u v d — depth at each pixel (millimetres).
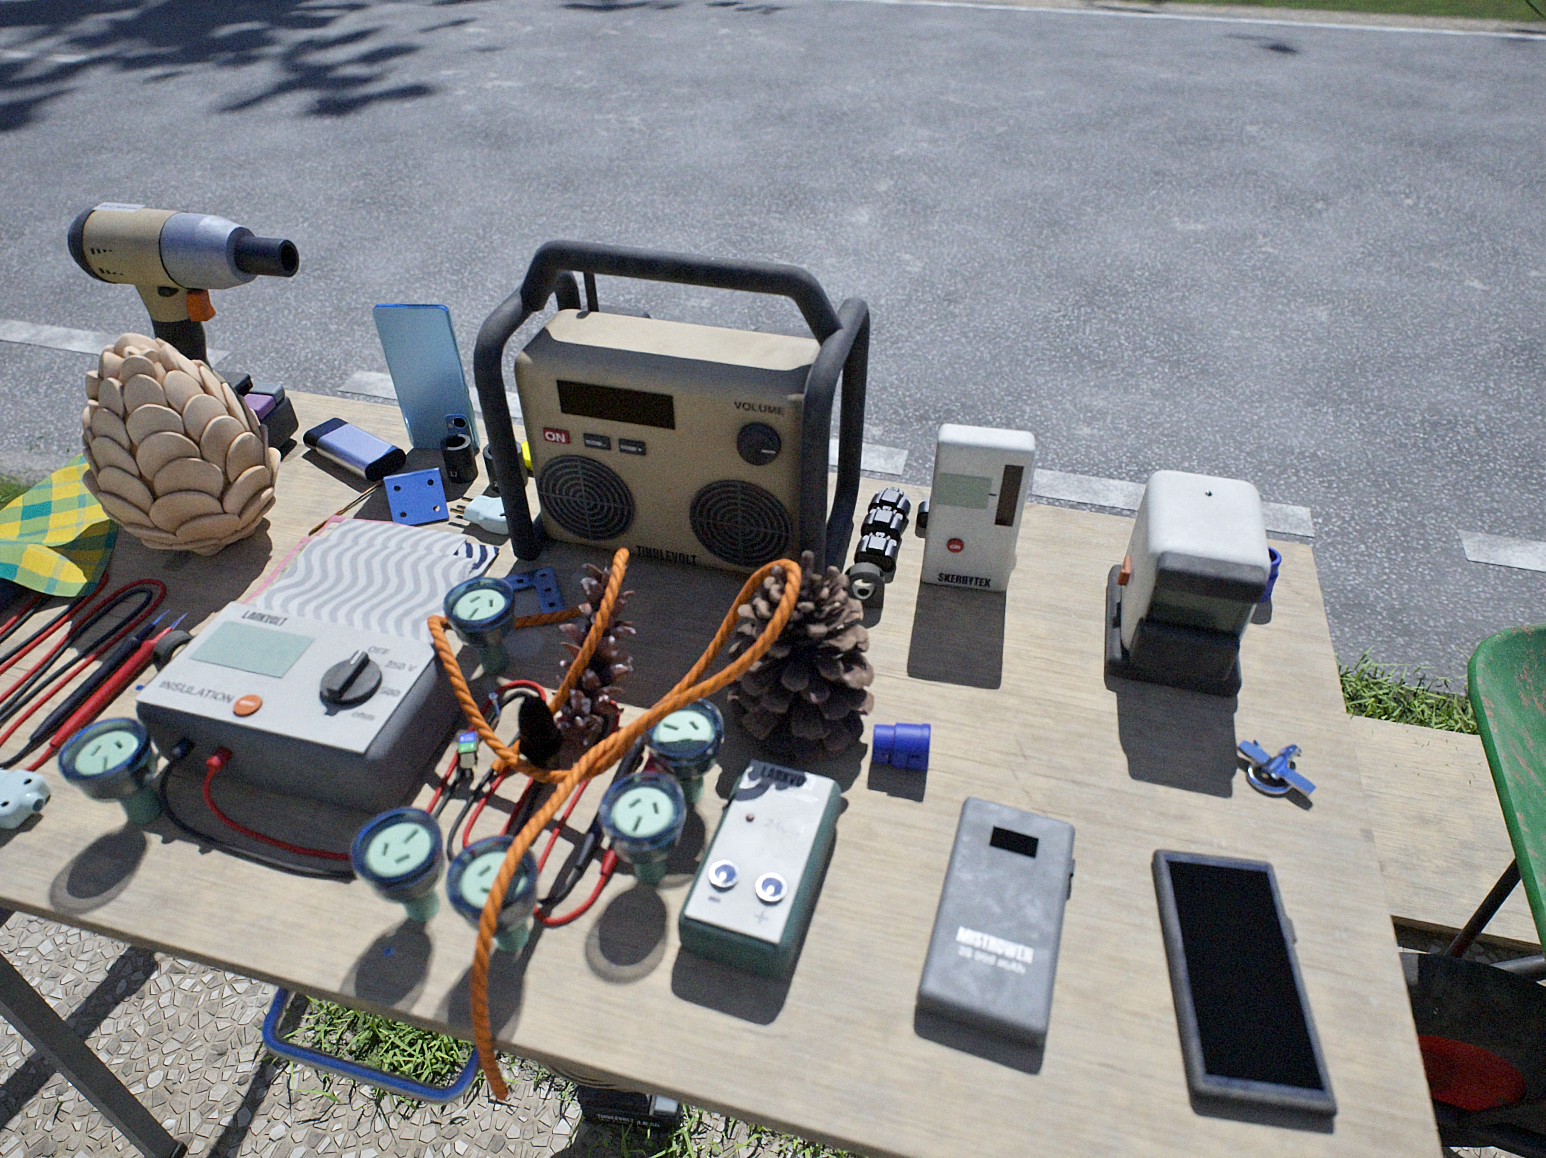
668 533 842
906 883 649
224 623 733
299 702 675
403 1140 1273
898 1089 553
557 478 833
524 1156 1258
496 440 798
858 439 891
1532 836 908
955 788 706
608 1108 1253
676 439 776
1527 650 1105
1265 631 824
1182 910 620
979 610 844
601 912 634
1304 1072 547
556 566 890
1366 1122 539
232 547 911
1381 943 617
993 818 661
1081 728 747
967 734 743
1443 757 1684
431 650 712
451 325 936
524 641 818
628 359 766
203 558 900
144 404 792
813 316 737
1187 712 758
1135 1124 539
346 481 988
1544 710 1101
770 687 689
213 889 648
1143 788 705
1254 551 707
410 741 685
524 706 657
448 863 662
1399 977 600
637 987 597
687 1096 553
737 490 788
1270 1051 555
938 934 599
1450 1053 1129
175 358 810
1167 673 765
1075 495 2271
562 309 881
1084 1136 534
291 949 616
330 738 651
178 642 766
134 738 660
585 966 607
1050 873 629
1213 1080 544
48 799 702
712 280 740
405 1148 1266
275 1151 1264
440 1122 1289
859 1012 585
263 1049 1360
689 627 830
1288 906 636
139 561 897
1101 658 802
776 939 576
